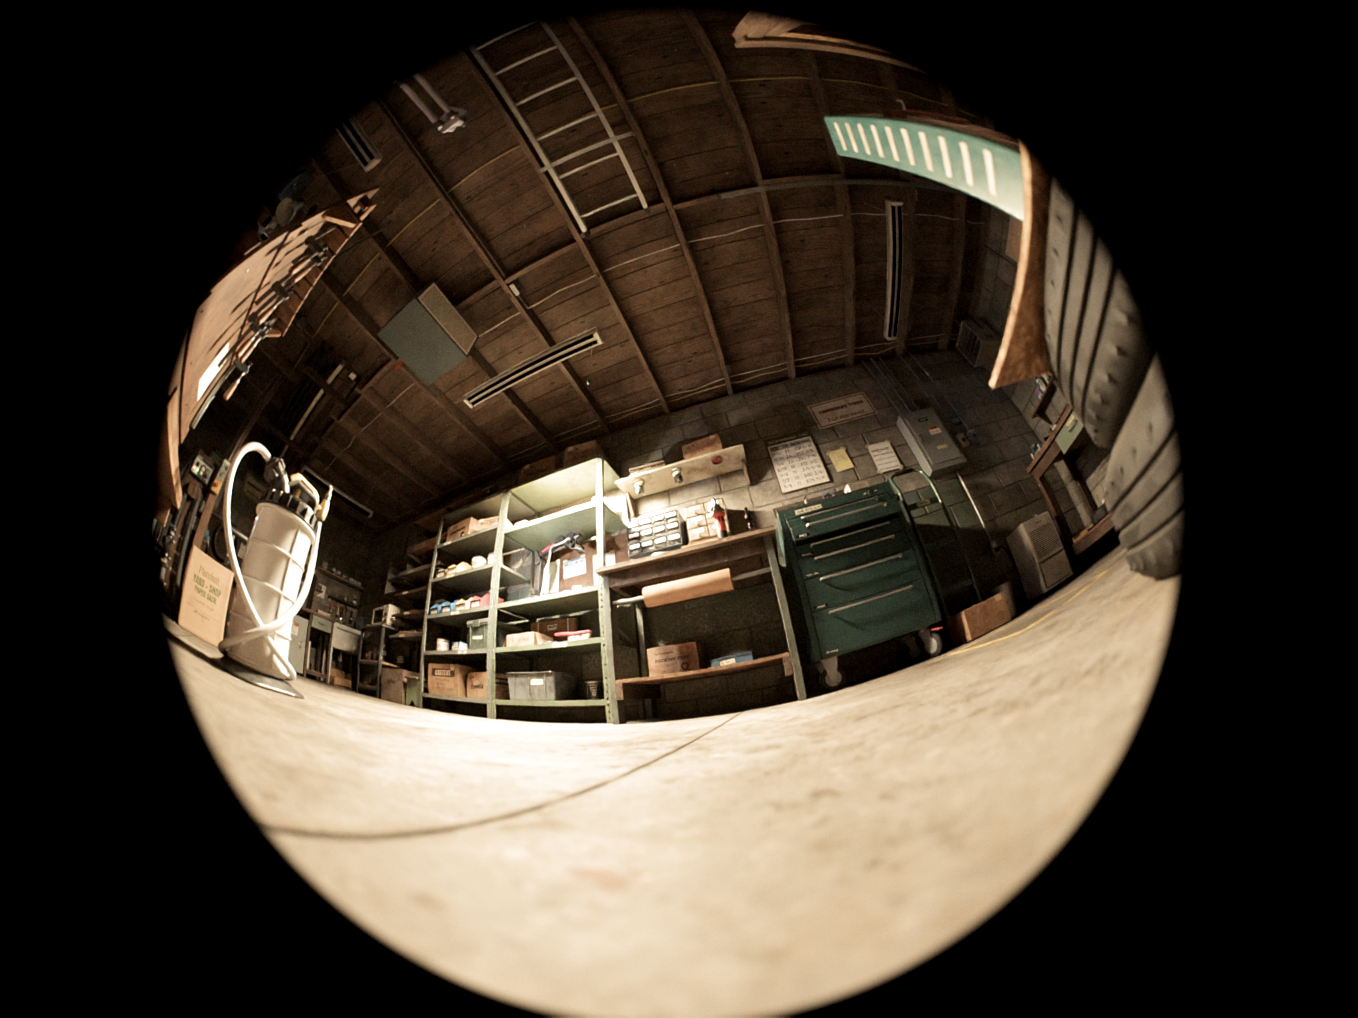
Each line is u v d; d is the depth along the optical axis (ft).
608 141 3.330
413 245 4.668
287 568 1.917
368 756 0.808
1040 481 4.769
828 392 8.864
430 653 7.296
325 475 9.612
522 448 11.455
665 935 0.178
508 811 0.636
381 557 12.938
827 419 8.455
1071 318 0.424
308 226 1.016
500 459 11.110
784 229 5.853
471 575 8.454
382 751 0.980
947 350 8.153
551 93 2.474
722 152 4.194
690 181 4.836
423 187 3.505
